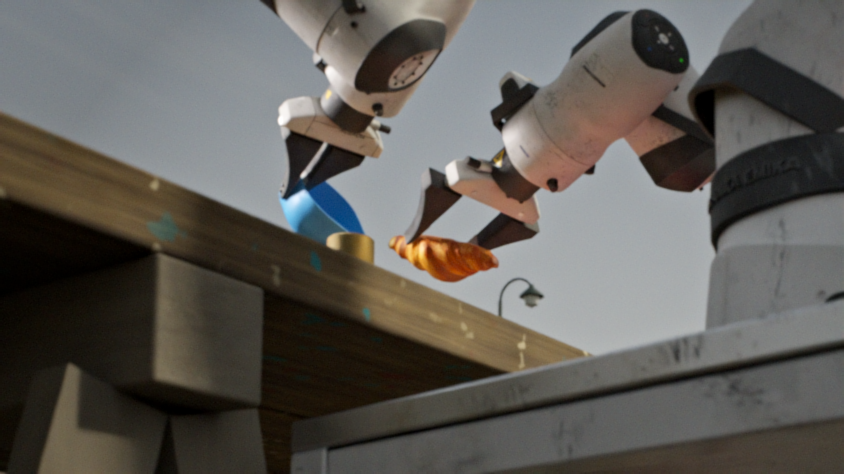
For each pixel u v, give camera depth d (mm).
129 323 604
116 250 600
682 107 1244
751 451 655
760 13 675
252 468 678
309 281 690
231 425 668
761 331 469
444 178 1281
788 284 628
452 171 1271
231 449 666
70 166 565
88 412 593
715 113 713
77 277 630
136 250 600
